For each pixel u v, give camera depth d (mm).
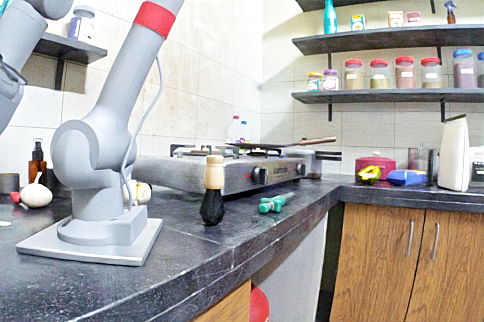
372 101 1287
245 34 1489
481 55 889
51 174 477
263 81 1679
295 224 501
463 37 948
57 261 213
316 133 1491
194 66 1125
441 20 1088
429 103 1152
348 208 928
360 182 1012
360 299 882
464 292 675
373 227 874
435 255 746
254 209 512
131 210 311
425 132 1166
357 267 898
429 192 753
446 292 711
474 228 678
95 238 246
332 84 1255
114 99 270
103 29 732
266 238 386
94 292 174
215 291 276
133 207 327
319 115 1481
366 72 1330
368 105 1329
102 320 154
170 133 1026
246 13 1489
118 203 287
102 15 721
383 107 1285
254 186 621
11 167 529
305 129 1527
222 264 286
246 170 584
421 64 1074
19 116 542
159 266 238
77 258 221
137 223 289
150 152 942
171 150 680
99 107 269
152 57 287
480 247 661
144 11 266
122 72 269
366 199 871
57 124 636
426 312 741
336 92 1203
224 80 1328
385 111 1279
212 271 270
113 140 271
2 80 259
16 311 127
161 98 975
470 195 676
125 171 309
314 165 1141
